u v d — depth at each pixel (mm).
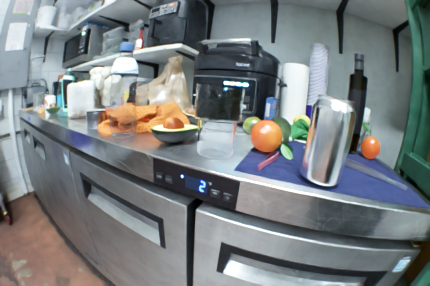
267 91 580
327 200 196
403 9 316
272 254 250
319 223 206
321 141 205
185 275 353
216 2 911
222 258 290
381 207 165
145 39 1210
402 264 149
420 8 162
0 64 614
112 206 430
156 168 295
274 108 529
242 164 285
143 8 971
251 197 238
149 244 373
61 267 661
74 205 546
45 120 522
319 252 217
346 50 729
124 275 523
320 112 203
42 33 910
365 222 177
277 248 244
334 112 187
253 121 495
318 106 206
